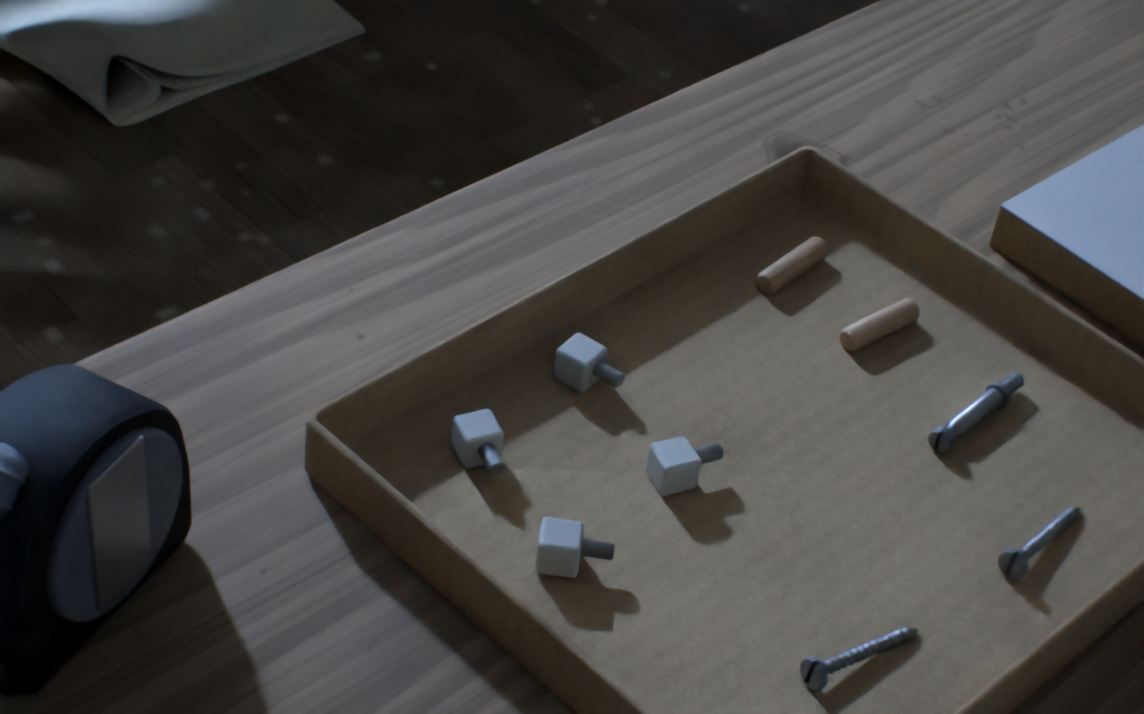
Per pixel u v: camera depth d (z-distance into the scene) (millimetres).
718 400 633
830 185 705
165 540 560
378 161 1972
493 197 703
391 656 551
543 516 589
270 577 567
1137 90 793
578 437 614
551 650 537
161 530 548
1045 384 654
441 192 1946
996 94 781
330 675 544
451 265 674
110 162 1930
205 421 610
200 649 546
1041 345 665
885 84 779
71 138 1951
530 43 2148
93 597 528
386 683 544
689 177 723
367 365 635
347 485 581
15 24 2042
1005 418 640
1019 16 825
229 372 626
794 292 675
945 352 660
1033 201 702
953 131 760
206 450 601
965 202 728
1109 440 637
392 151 1986
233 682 539
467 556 550
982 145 755
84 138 1953
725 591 575
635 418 623
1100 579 592
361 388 595
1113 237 691
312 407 618
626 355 644
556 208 702
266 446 604
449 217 693
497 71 2104
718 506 599
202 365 627
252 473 596
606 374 623
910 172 738
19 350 1729
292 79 2058
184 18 2108
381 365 635
